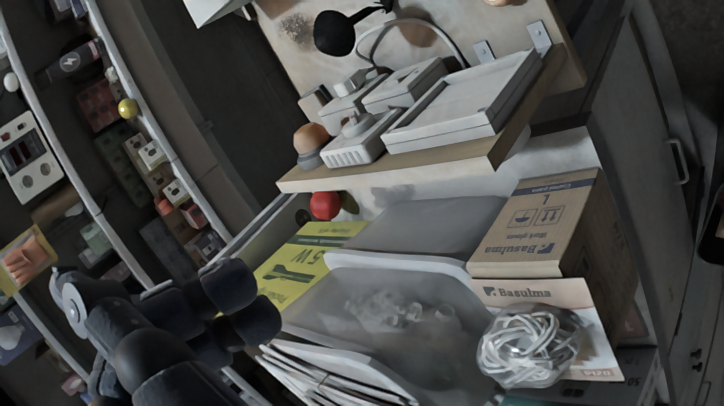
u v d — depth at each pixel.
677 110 1.116
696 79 1.140
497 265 0.469
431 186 0.724
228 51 2.055
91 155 1.485
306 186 0.570
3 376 0.834
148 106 1.392
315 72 0.828
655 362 0.576
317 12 0.759
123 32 1.390
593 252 0.472
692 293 0.830
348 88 0.670
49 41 1.465
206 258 1.371
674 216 0.780
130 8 1.428
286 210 1.067
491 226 0.547
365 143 0.500
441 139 0.446
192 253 1.402
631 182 0.623
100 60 1.413
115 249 1.224
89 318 0.085
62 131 1.423
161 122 1.410
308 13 0.772
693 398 0.819
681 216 0.825
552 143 0.561
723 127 0.941
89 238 1.121
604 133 0.583
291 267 0.835
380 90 0.614
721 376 1.229
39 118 1.092
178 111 1.465
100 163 1.503
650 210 0.668
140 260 1.488
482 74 0.542
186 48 1.911
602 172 0.534
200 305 0.120
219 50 2.024
